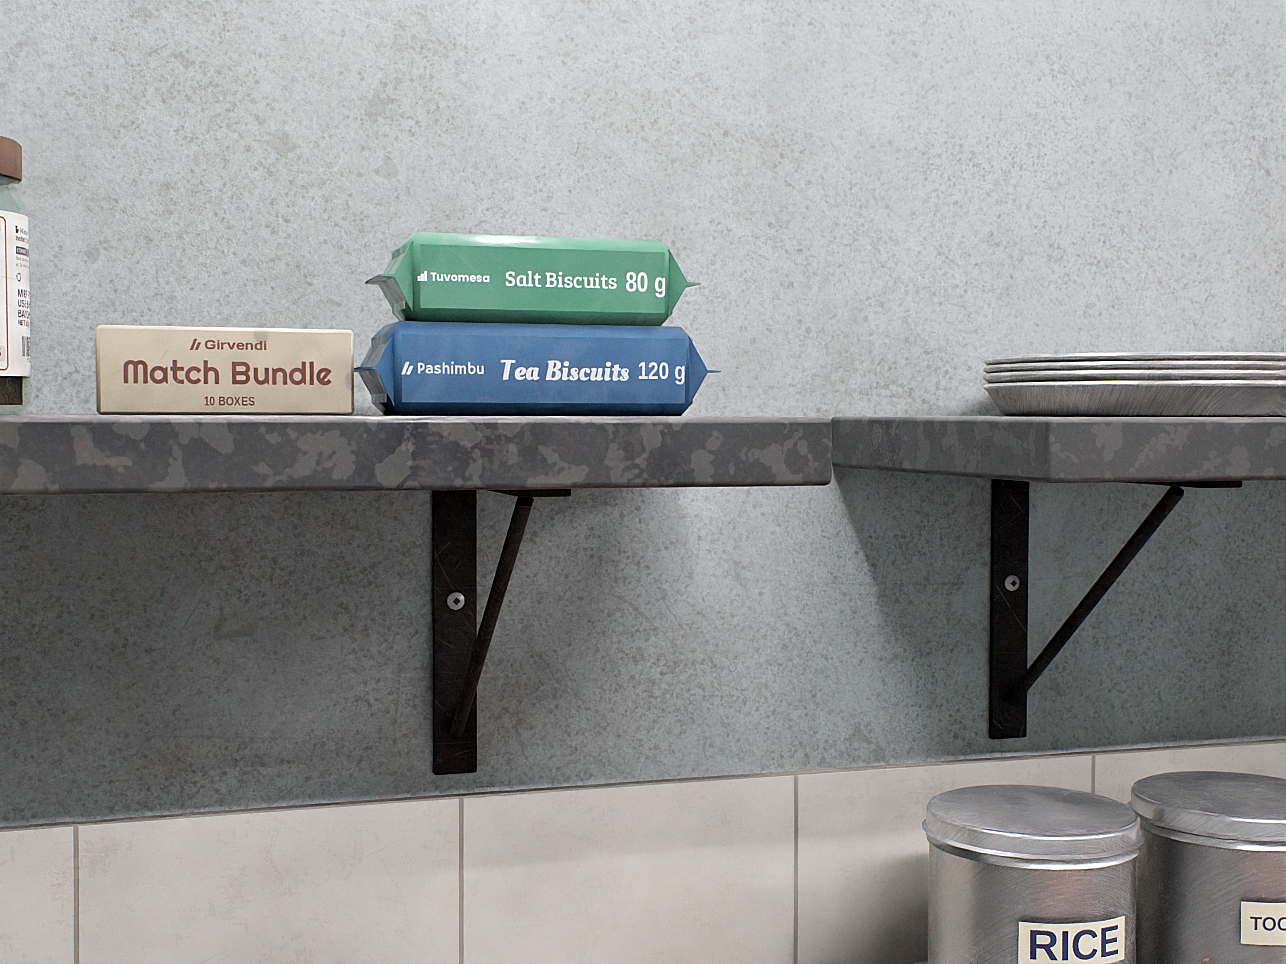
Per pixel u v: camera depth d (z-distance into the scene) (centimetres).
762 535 96.2
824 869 97.5
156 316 85.5
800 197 96.0
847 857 98.0
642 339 75.8
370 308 88.8
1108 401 82.7
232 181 86.4
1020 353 100.8
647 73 92.9
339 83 87.8
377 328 89.0
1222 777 94.1
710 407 94.9
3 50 82.8
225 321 86.5
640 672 94.3
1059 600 102.4
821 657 97.7
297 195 87.4
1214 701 106.1
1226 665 106.3
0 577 83.8
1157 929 89.5
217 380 71.1
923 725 99.9
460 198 90.0
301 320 87.7
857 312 97.4
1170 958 88.7
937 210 98.7
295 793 88.7
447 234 73.7
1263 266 105.8
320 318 88.0
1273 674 107.4
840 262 97.0
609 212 92.6
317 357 72.4
